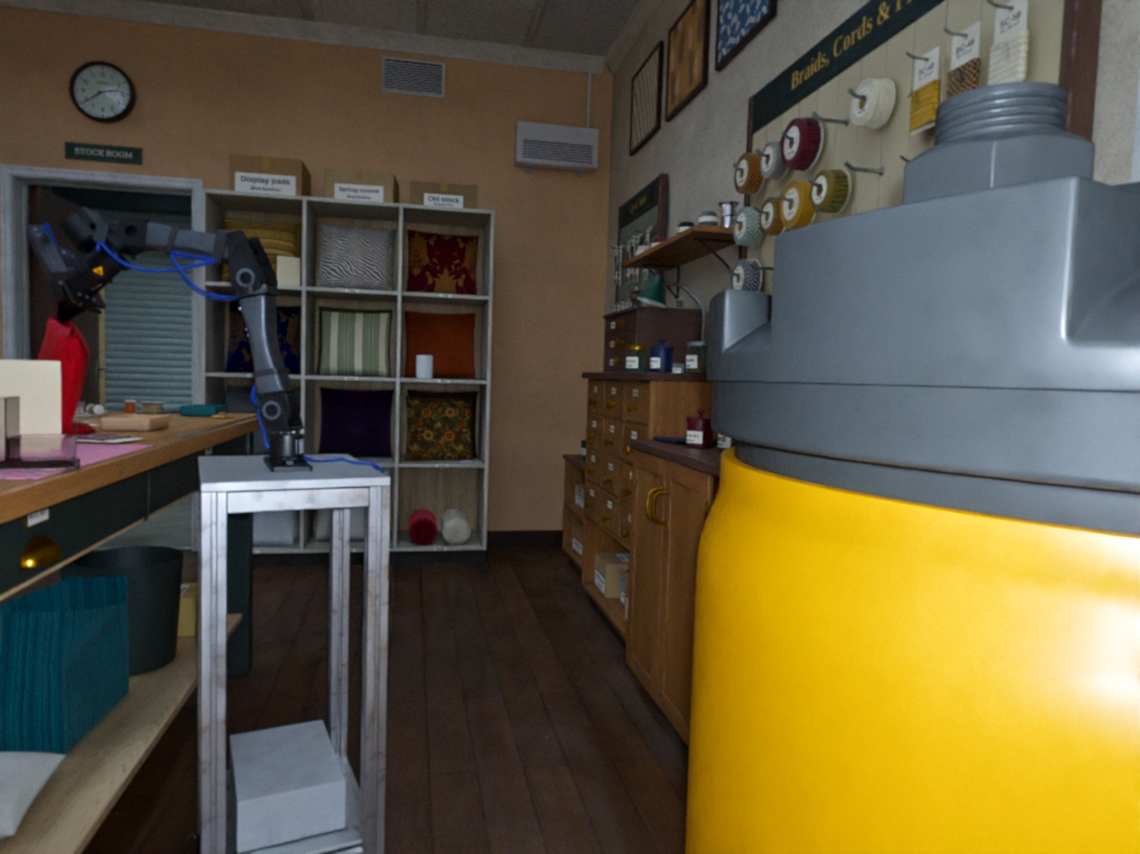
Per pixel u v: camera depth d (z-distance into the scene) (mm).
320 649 2860
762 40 2623
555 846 1704
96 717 1739
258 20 4157
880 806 521
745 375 671
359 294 4073
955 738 478
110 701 1813
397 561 4171
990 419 467
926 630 501
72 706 1627
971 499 504
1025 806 448
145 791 1872
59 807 1418
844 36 1996
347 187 4019
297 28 4211
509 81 4500
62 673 1588
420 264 4314
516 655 2862
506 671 2704
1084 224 431
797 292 594
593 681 2639
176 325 7988
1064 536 450
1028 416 451
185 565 4003
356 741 2158
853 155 1953
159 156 4153
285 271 3977
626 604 2977
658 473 2298
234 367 4033
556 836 1741
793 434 609
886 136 1817
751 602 653
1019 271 447
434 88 4406
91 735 1696
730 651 687
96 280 1511
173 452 1565
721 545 742
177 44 4133
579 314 4681
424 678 2619
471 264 4392
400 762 2050
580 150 4499
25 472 1065
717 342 754
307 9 4052
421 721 2295
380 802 1456
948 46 1610
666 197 3537
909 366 502
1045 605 456
